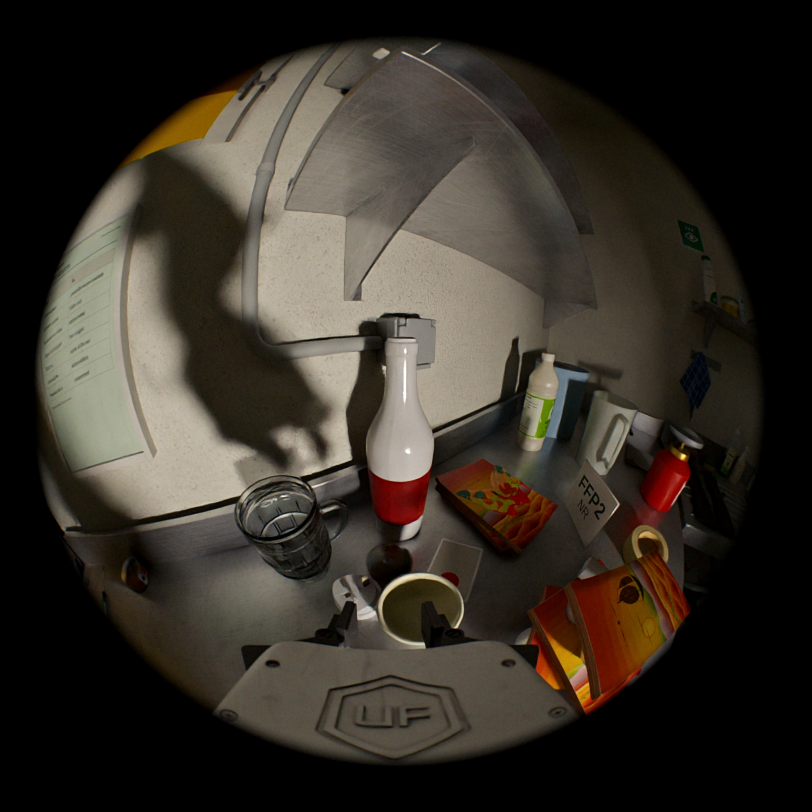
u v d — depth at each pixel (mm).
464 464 459
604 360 649
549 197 112
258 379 225
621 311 520
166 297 119
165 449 155
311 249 211
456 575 206
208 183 83
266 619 127
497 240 267
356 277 223
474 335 458
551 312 703
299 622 138
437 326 380
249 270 159
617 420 617
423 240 301
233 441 221
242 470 236
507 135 51
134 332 99
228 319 181
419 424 222
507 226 209
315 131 115
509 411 639
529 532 240
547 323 732
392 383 212
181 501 175
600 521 191
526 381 764
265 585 175
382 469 224
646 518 188
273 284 200
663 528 138
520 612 145
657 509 185
